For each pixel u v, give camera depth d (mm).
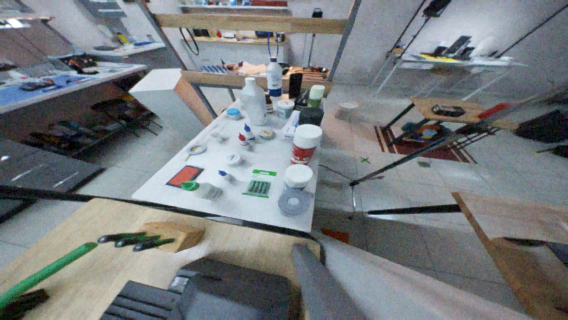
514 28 1911
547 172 1445
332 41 2392
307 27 644
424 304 89
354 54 2513
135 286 206
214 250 292
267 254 289
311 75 1077
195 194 290
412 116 2176
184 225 323
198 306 163
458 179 1367
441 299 101
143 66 1419
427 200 1210
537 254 392
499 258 389
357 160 1520
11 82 1073
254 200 370
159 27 740
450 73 2131
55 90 982
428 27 2042
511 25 1891
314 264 170
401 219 1096
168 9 2097
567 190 1300
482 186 1316
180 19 700
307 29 651
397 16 1994
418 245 976
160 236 254
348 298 102
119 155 1519
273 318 164
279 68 622
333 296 101
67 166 1122
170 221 330
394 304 108
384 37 2229
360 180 1055
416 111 2287
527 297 333
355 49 2442
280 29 668
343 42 655
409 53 2252
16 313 215
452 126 2002
